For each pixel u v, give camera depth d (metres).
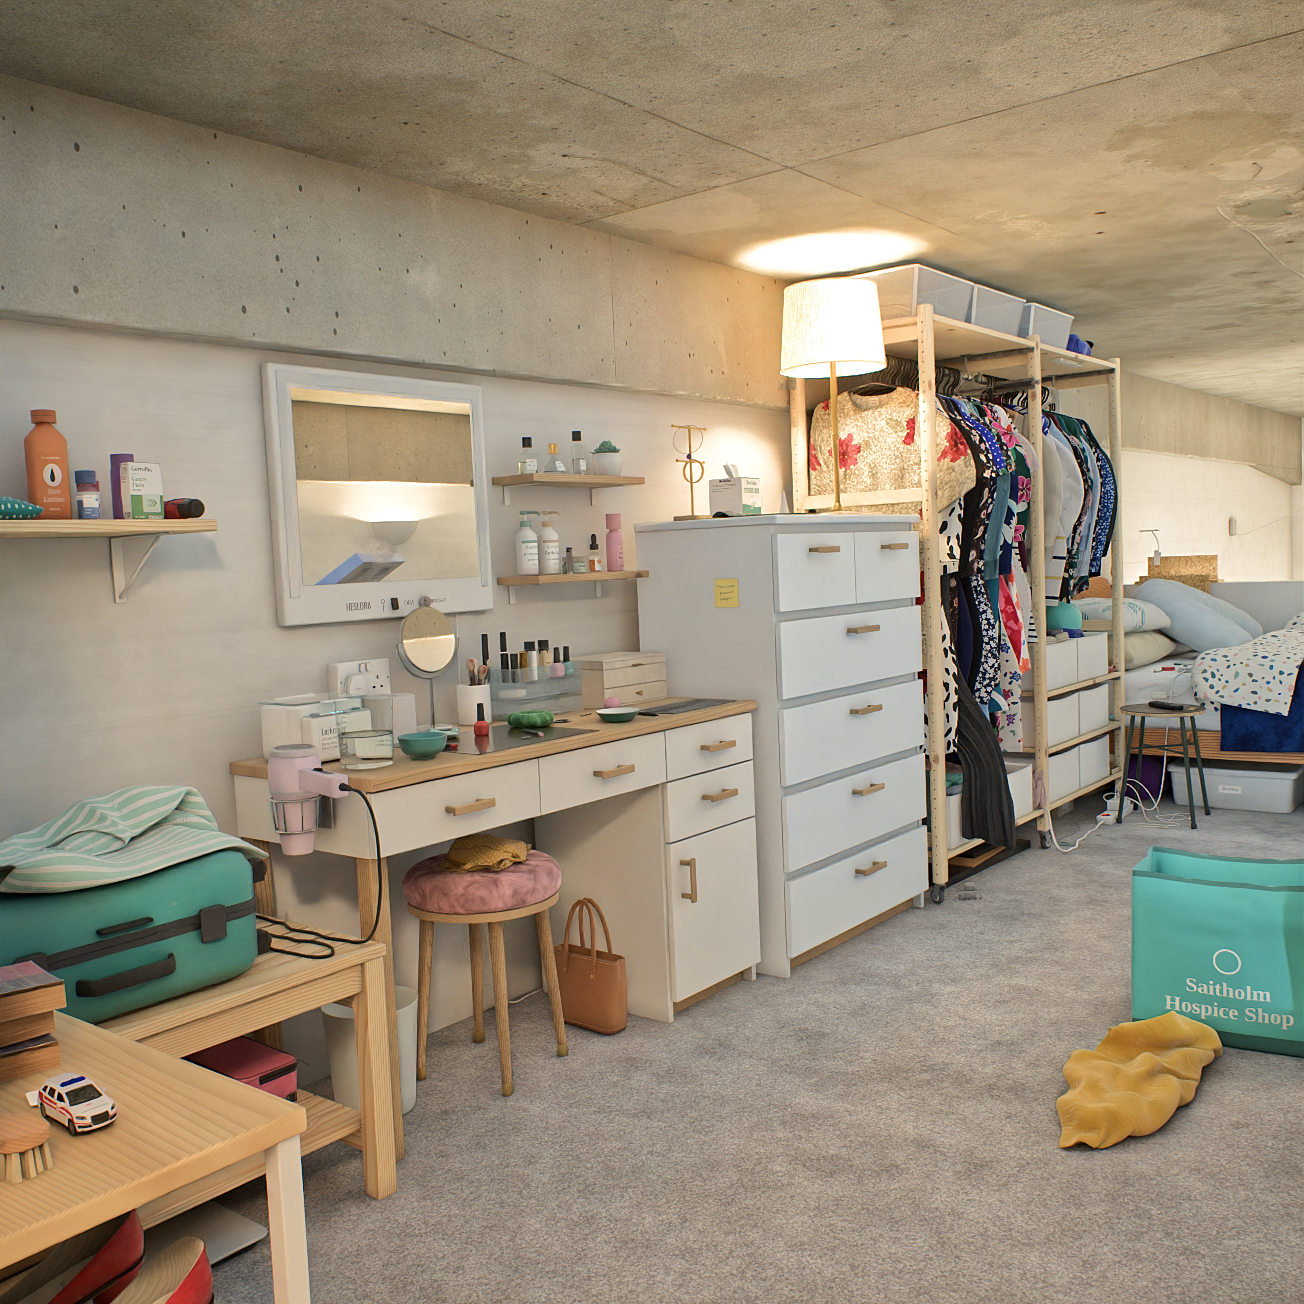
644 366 3.585
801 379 4.153
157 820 2.155
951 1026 2.980
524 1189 2.292
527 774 2.655
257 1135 1.033
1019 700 4.311
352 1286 2.005
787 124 2.635
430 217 2.960
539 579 3.147
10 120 2.209
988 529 4.196
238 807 2.611
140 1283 1.083
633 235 3.481
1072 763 4.854
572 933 3.257
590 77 2.332
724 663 3.403
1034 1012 3.046
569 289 3.337
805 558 3.374
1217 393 8.021
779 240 3.608
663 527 3.485
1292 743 4.895
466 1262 2.060
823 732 3.458
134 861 1.966
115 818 2.127
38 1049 1.169
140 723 2.486
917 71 2.373
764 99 2.484
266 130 2.535
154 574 2.505
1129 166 3.039
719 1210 2.189
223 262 2.538
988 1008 3.085
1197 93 2.557
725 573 3.376
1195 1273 1.940
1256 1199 2.147
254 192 2.591
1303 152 2.988
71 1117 1.030
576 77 2.329
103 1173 0.965
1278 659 4.930
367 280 2.819
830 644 3.481
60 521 2.146
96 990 1.864
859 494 4.042
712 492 3.709
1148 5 2.124
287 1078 2.272
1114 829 4.927
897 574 3.780
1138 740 5.291
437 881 2.690
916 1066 2.759
